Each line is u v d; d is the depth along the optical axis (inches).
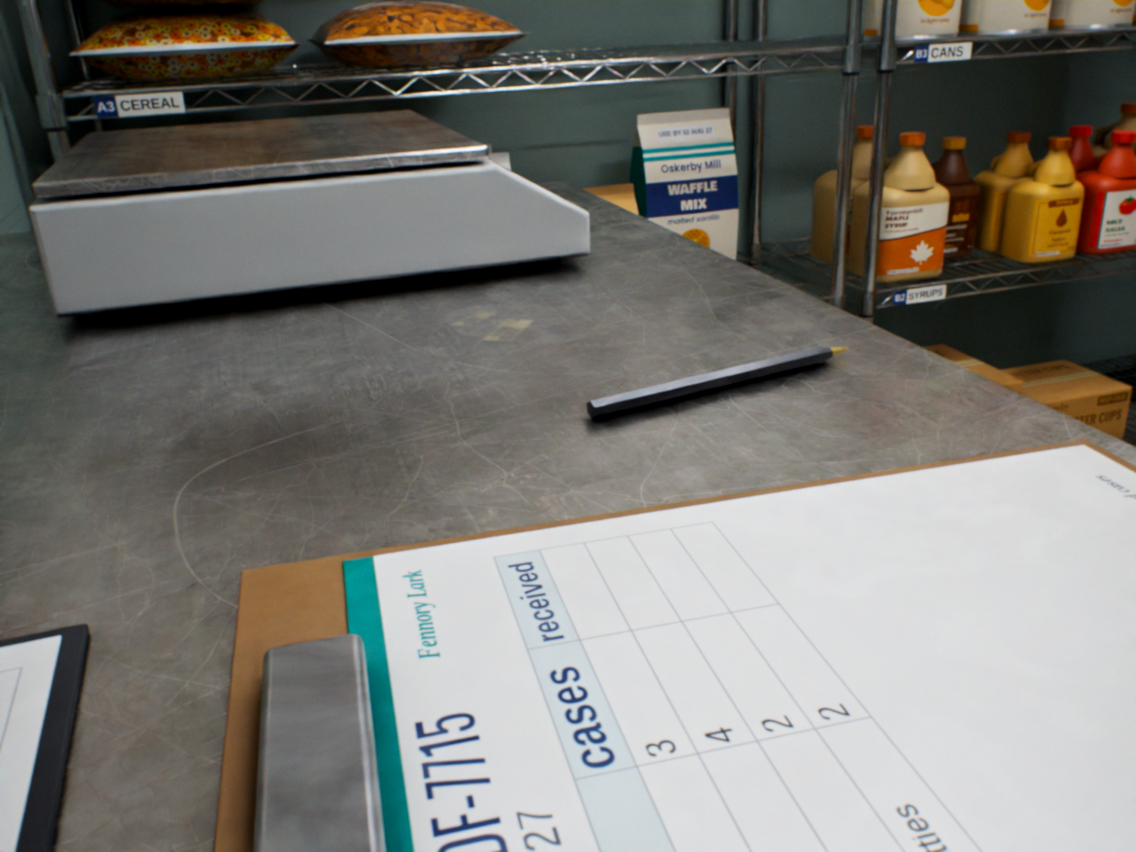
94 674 11.14
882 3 64.24
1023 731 9.45
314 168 24.46
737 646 10.87
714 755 9.32
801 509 13.69
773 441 16.18
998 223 79.04
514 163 78.55
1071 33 69.09
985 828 8.39
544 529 13.46
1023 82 90.26
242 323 23.63
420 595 12.07
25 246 32.89
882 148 67.29
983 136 90.98
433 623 11.51
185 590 12.69
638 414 17.46
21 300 26.44
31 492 15.54
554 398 18.33
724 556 12.62
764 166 85.29
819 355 19.24
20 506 15.10
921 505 13.65
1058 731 9.43
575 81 77.75
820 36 79.69
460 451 16.32
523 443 16.51
